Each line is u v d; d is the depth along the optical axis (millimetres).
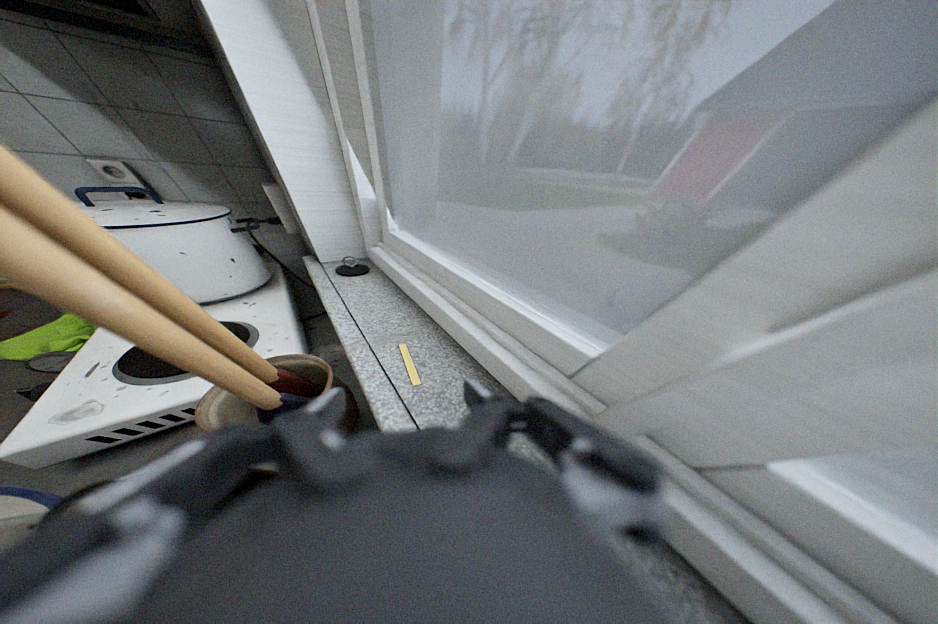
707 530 122
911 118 59
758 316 94
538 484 52
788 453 103
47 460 254
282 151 319
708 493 129
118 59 575
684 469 139
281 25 247
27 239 79
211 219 391
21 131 583
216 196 845
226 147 769
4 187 86
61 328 427
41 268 82
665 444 149
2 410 321
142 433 291
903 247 66
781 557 111
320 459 53
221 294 452
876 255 69
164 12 499
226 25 232
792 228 79
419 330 307
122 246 118
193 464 60
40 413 259
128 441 302
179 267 385
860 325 66
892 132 62
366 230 435
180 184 780
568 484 55
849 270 74
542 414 93
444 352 275
